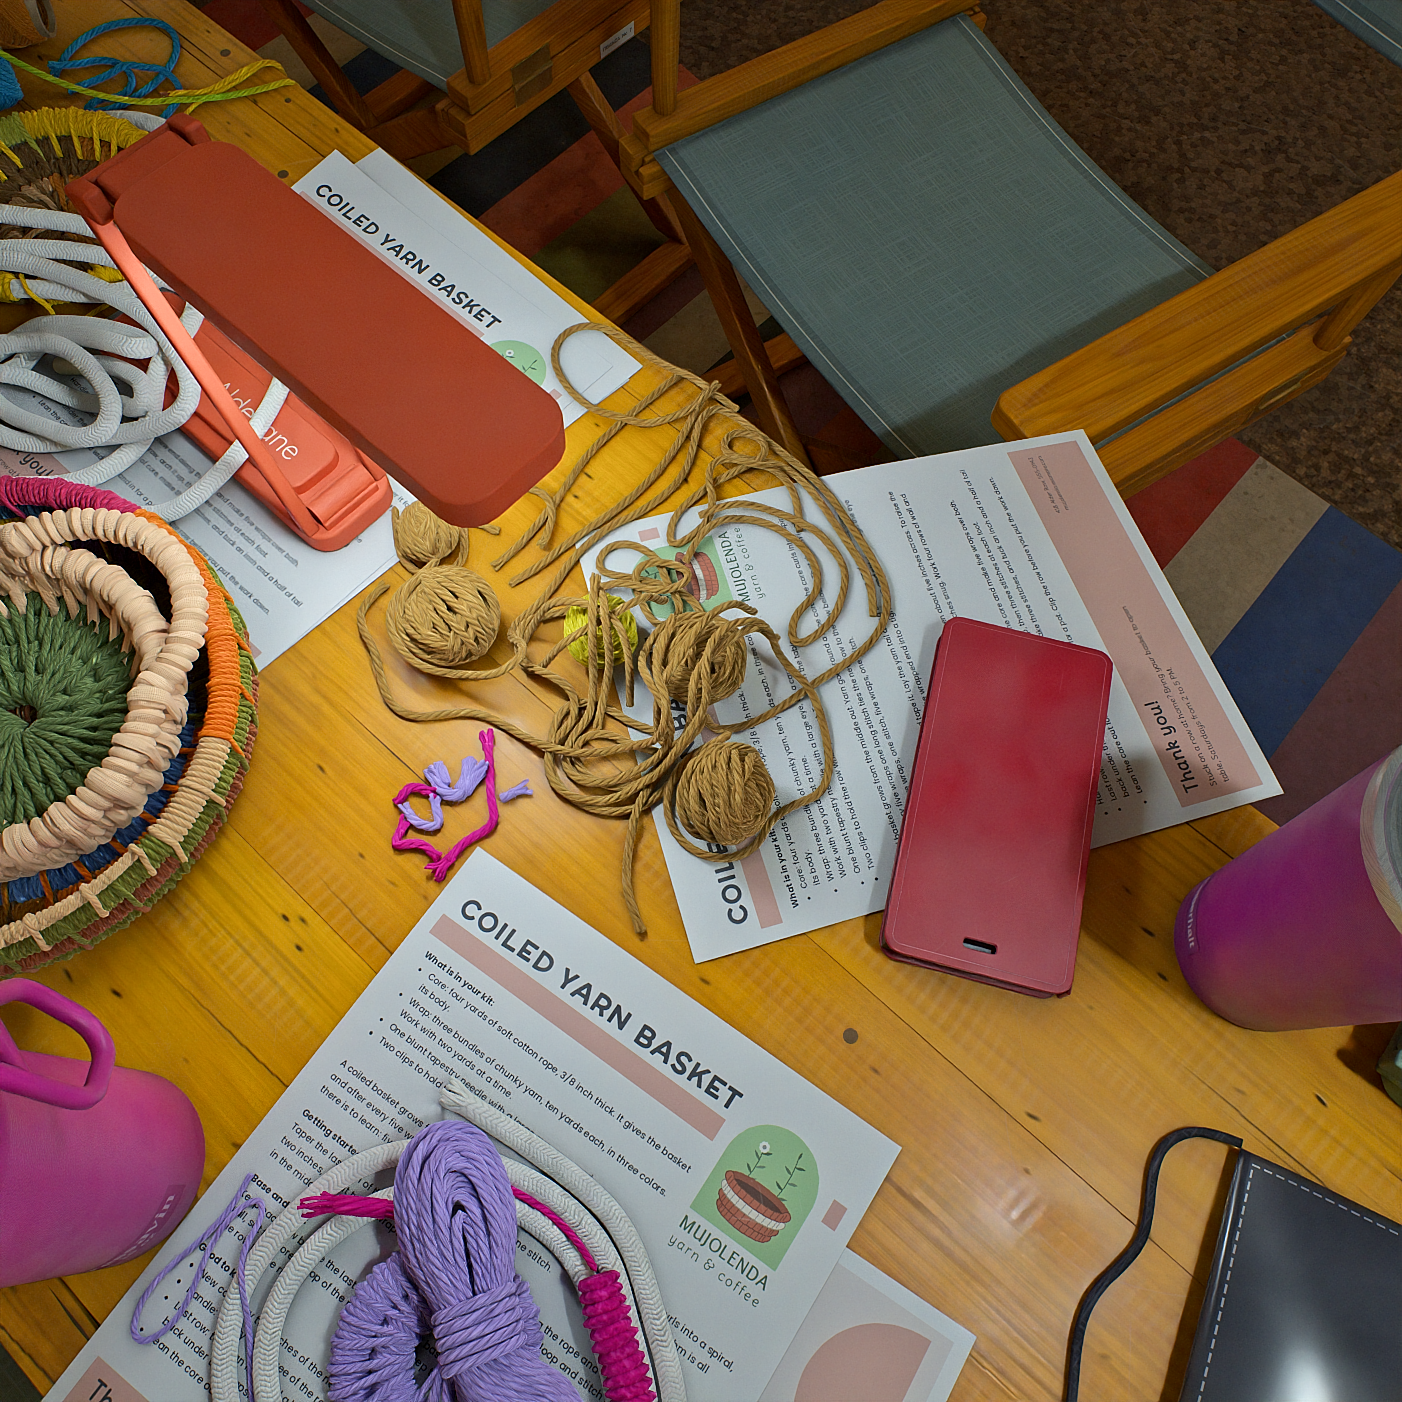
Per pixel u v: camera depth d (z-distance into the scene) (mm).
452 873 489
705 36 1774
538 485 565
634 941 480
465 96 1063
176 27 681
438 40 1139
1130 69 1771
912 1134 454
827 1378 420
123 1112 381
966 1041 468
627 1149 448
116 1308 422
